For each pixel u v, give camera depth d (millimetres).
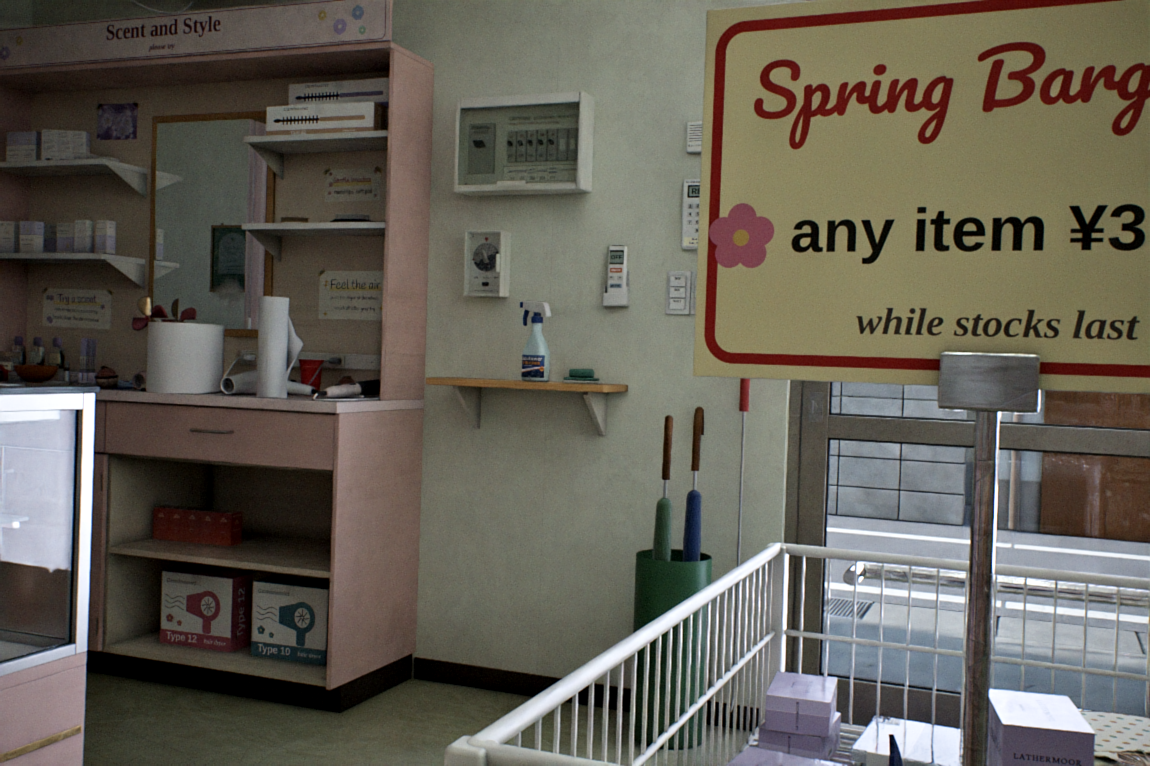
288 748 2831
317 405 3046
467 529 3404
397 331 3295
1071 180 472
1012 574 1161
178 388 3242
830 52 508
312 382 3456
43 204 3988
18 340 3892
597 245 3243
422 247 3408
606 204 3232
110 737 2876
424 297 3431
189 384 3250
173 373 3239
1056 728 658
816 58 510
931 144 492
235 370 3693
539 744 656
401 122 3271
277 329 3169
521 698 3302
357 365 3500
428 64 3400
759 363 521
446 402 3428
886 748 1066
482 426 3383
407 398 3362
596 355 3246
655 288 3179
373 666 3250
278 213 3626
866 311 503
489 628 3379
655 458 3183
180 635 3391
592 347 3251
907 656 1203
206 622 3359
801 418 3085
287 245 3615
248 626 3406
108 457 3358
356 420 3115
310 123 3377
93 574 3355
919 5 494
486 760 570
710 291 529
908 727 1131
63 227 3829
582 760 555
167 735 2901
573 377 3118
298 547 3440
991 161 483
